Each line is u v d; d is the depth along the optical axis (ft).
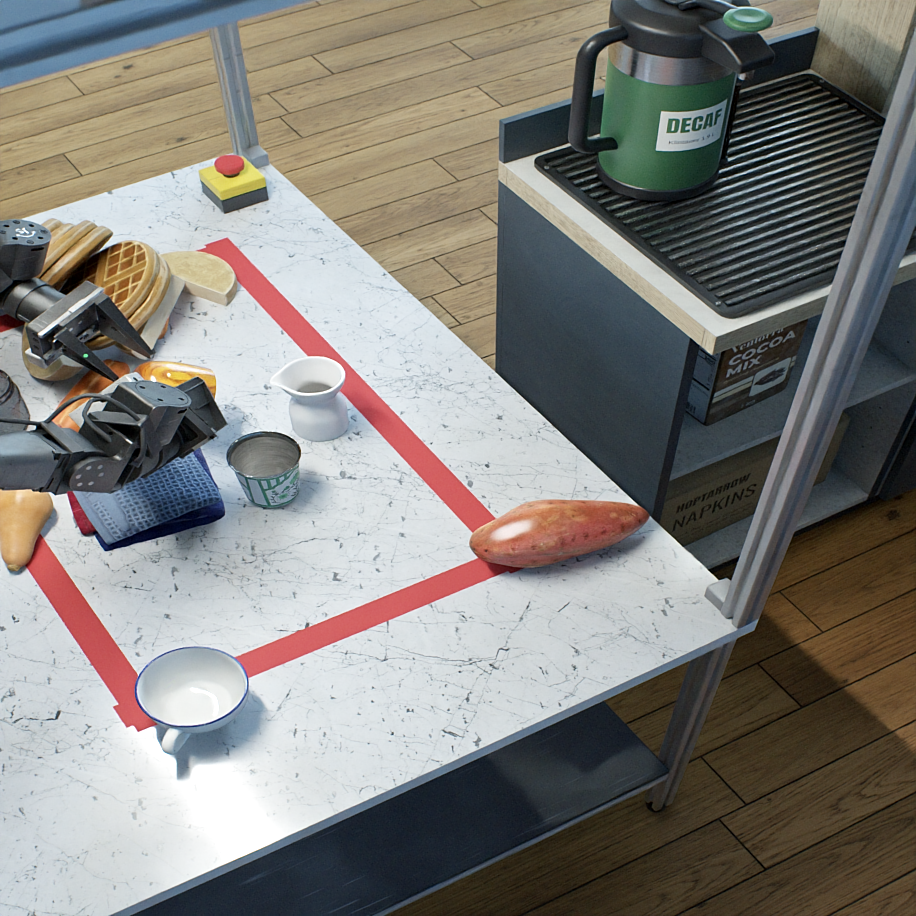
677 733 6.262
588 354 6.432
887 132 3.056
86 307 5.302
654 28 5.089
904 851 7.000
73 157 10.768
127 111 11.155
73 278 6.218
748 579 4.852
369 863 6.258
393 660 5.086
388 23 11.951
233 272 6.342
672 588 5.282
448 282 9.782
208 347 6.137
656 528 5.467
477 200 10.364
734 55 5.001
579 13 12.030
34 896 4.498
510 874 6.950
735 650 7.800
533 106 11.132
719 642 5.182
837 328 3.659
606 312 6.055
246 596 5.275
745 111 6.287
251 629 5.178
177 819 4.679
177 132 10.958
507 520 5.181
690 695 5.876
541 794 6.476
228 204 6.680
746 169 6.041
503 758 6.600
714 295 5.522
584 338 6.376
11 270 5.260
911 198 3.205
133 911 4.538
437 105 11.152
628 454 6.657
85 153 10.799
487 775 6.543
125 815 4.689
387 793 4.773
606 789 6.489
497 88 11.297
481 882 6.924
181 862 4.577
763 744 7.414
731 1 5.149
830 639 7.839
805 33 6.338
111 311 5.370
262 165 6.951
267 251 6.547
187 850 4.606
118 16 1.791
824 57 6.443
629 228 5.789
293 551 5.410
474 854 6.283
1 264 5.214
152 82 11.416
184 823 4.670
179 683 4.977
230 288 6.270
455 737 4.878
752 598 4.951
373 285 6.386
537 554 5.179
